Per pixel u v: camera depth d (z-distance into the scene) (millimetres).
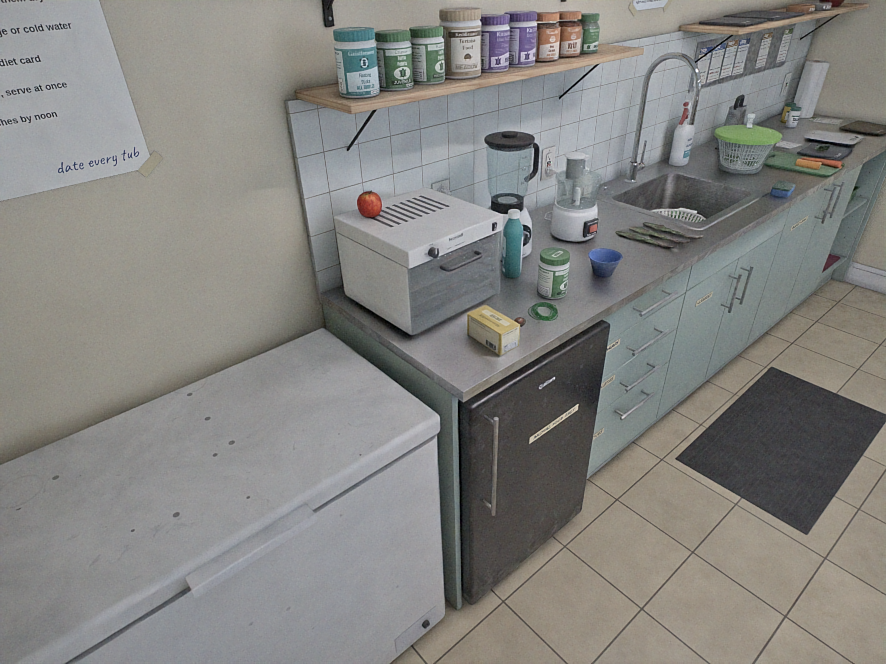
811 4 2627
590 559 1950
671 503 2138
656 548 1979
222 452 1229
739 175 2445
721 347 2482
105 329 1341
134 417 1331
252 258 1513
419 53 1374
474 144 1843
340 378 1434
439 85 1405
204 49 1241
